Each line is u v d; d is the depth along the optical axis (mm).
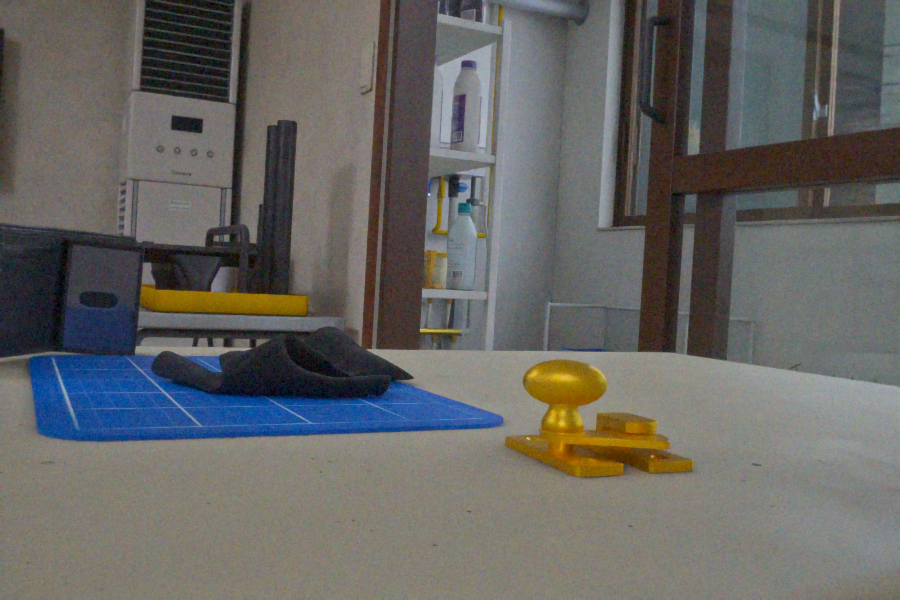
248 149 3137
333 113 2309
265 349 459
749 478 330
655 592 200
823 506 291
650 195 1193
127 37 3194
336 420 399
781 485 321
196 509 247
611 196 3986
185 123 3073
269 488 276
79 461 296
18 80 3120
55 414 370
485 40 2276
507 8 4076
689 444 398
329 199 2311
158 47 3077
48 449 311
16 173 3135
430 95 2007
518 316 4196
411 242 2004
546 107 4208
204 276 1941
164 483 274
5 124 3108
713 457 369
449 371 654
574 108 4162
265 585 191
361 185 2103
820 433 449
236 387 452
